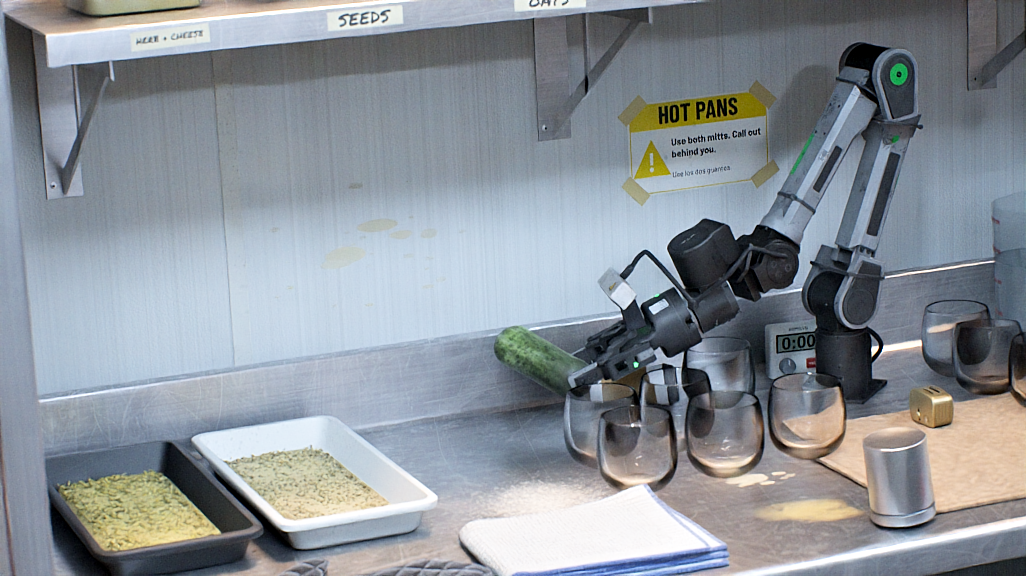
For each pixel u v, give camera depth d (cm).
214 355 312.4
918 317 343.9
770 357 330.5
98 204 303.3
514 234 324.0
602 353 317.0
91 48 266.8
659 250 332.0
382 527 276.8
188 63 304.0
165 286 308.4
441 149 318.1
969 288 345.9
